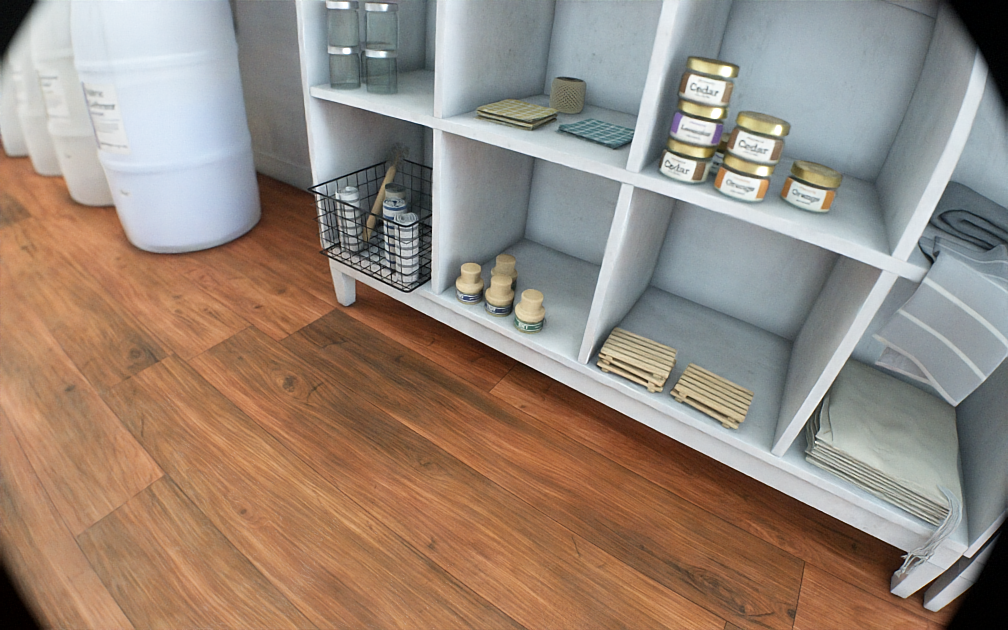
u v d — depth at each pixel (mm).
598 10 946
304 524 804
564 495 899
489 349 1225
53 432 880
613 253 765
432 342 1229
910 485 653
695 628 710
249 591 700
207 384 1041
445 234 985
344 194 1076
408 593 728
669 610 733
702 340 1001
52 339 1099
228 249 1518
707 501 908
